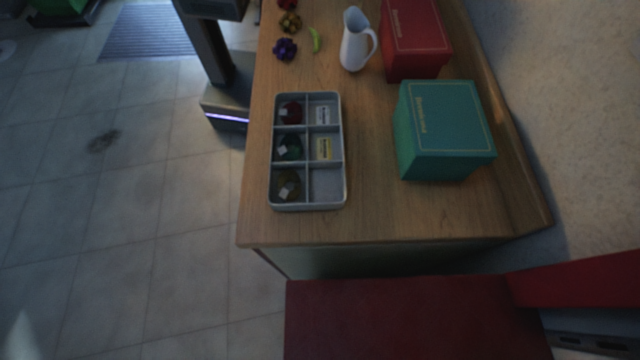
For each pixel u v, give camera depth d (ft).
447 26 1.926
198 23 3.562
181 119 5.337
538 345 1.103
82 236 4.332
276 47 1.804
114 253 4.207
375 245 1.404
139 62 6.057
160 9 6.869
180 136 5.159
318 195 1.396
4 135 5.227
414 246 1.459
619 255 0.752
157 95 5.620
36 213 4.515
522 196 1.252
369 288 1.206
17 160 4.975
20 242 4.304
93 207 4.548
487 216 1.344
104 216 4.475
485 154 1.167
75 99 5.604
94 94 5.657
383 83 1.741
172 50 6.189
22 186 4.739
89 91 5.696
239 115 4.506
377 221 1.341
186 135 5.167
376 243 1.359
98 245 4.265
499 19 1.447
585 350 0.949
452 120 1.249
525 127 1.282
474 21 1.673
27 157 5.000
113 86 5.749
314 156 1.498
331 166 1.447
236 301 3.883
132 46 6.268
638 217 0.837
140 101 5.556
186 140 5.116
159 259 4.157
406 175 1.378
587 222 0.996
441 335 1.123
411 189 1.414
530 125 1.252
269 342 3.655
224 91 4.545
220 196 4.603
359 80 1.756
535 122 1.223
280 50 1.788
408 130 1.269
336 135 1.558
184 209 4.509
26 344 3.685
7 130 5.279
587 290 0.843
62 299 3.927
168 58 6.090
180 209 4.510
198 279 4.022
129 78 5.845
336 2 2.120
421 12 1.674
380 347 1.108
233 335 3.697
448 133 1.218
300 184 1.425
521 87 1.302
